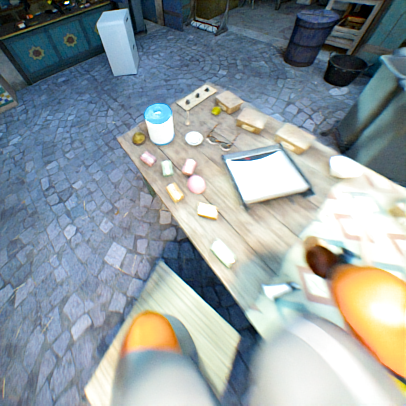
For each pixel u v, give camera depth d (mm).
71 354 1128
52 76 3477
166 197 933
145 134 1230
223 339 714
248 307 642
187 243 1432
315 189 869
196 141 1128
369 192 831
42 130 2508
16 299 1336
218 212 863
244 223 813
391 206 785
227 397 959
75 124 2505
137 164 1083
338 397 203
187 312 775
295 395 211
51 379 1072
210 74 2877
